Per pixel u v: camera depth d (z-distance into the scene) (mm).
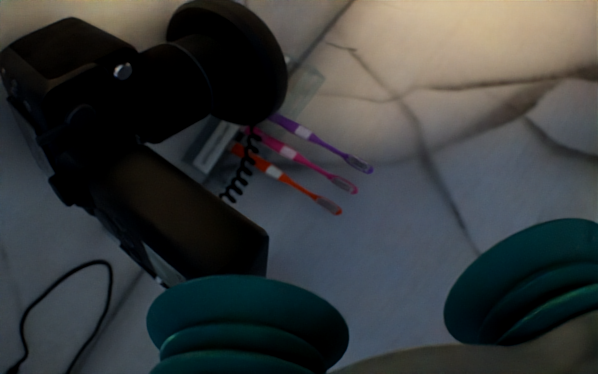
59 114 201
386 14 509
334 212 430
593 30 413
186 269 174
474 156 446
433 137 465
